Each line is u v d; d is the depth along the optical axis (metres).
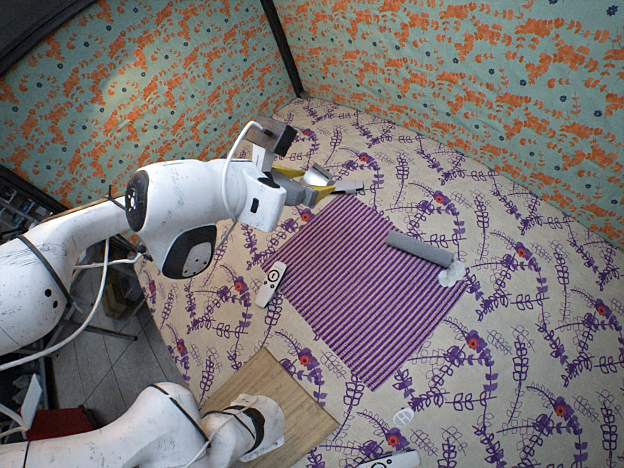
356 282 0.672
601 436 0.269
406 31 0.557
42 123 0.483
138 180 0.211
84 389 1.662
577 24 0.244
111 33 0.494
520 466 0.311
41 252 0.160
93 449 0.161
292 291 0.710
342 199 0.820
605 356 0.345
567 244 0.515
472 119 0.640
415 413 0.461
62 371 1.849
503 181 0.684
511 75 0.433
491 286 0.552
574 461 0.269
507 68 0.428
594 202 0.445
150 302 0.836
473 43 0.446
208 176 0.262
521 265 0.545
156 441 0.214
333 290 0.679
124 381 1.618
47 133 0.509
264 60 0.973
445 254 0.590
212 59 0.808
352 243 0.733
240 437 0.351
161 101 0.770
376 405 0.498
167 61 0.689
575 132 0.389
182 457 0.225
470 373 0.467
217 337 0.697
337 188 0.813
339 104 1.107
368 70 0.803
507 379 0.425
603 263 0.445
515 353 0.447
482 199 0.679
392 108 0.884
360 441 0.459
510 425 0.368
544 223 0.571
